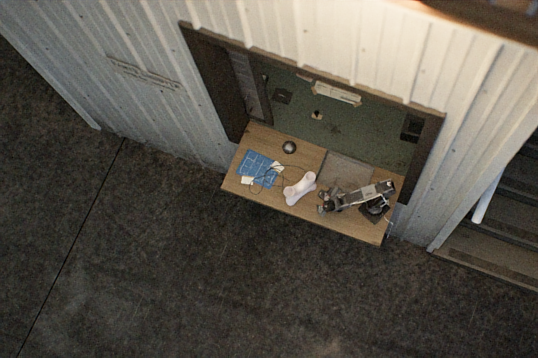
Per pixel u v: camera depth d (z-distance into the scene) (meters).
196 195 4.961
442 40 2.155
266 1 2.341
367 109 4.078
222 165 4.782
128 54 3.362
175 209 4.939
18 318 4.776
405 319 4.726
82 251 4.878
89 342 4.729
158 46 3.110
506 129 2.580
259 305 4.766
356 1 2.092
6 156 5.053
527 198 4.351
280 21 2.437
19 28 3.628
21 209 4.958
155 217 4.928
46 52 3.805
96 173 5.013
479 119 2.583
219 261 4.844
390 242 4.855
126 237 4.897
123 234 4.902
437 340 4.689
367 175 3.978
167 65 3.297
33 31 3.587
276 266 4.828
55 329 4.754
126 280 4.824
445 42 2.155
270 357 4.681
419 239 4.683
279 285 4.796
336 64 2.586
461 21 1.851
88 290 4.813
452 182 3.349
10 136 5.089
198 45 2.859
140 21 2.917
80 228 4.919
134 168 5.017
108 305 4.785
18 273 4.850
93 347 4.720
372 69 2.515
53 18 3.292
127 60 3.438
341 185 3.966
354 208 3.937
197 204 4.945
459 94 2.452
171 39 2.974
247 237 4.881
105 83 3.972
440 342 4.686
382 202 3.684
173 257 4.857
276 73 4.142
